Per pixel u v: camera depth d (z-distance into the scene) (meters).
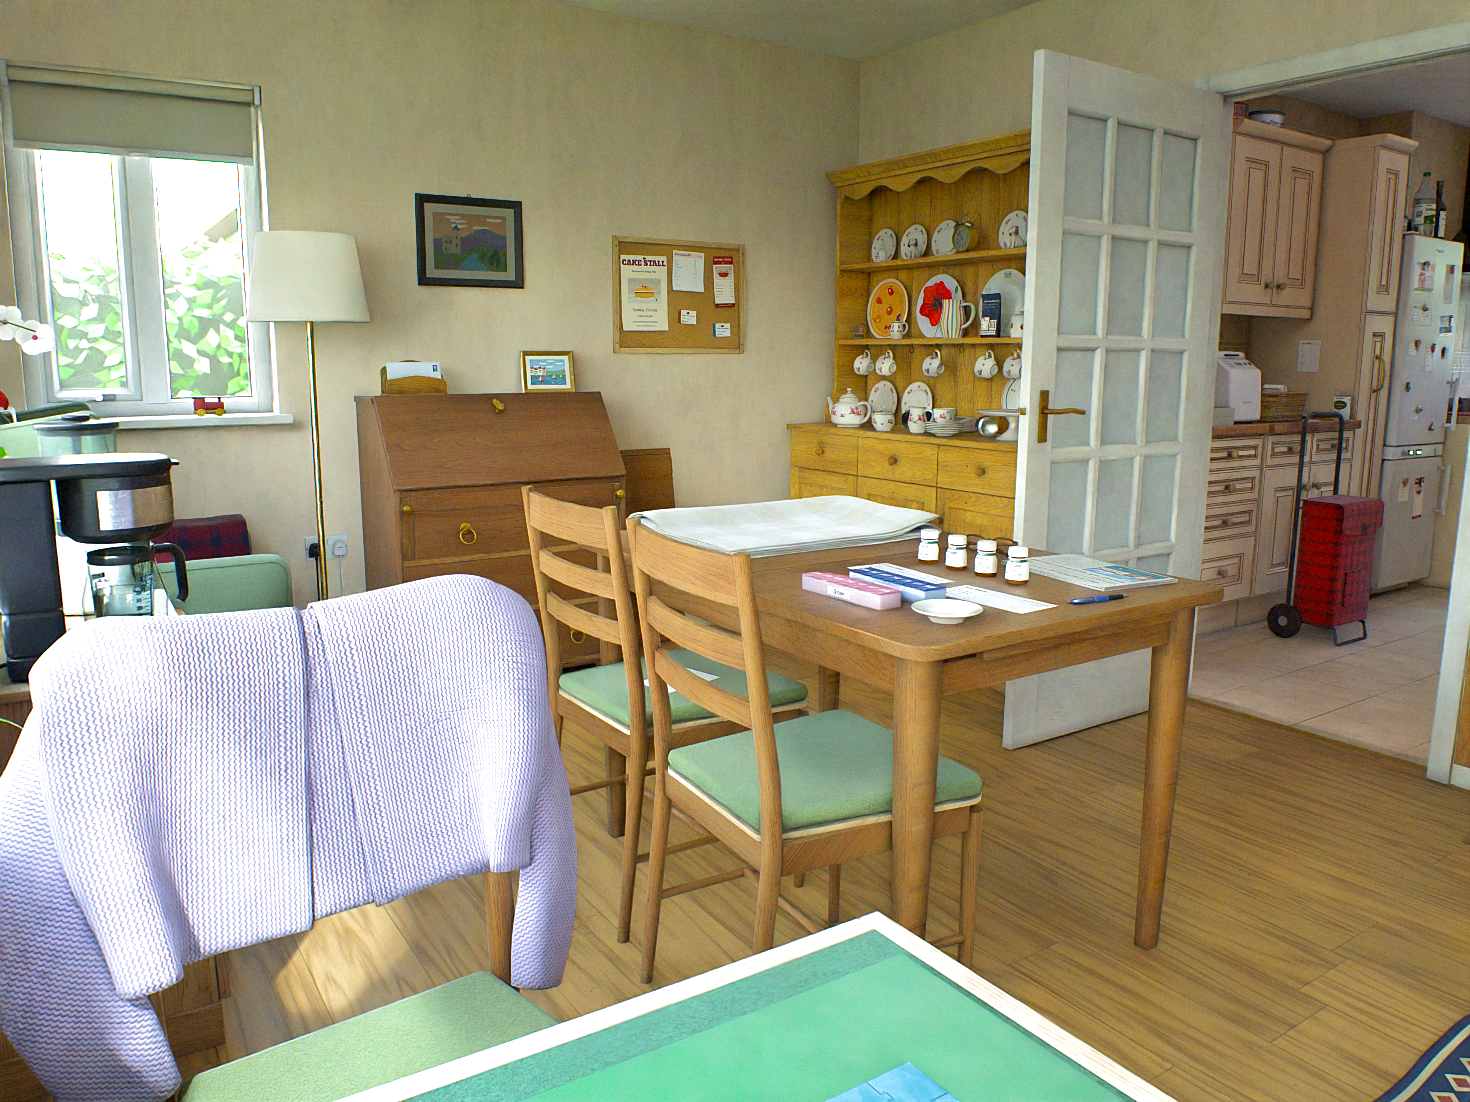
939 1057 0.728
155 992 1.000
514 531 3.688
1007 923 2.234
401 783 1.154
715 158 4.407
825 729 2.045
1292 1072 1.743
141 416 3.480
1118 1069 0.720
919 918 1.725
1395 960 2.070
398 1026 1.121
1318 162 4.864
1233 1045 1.818
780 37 4.383
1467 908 2.265
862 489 4.317
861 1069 0.715
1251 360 5.298
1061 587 1.982
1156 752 2.058
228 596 2.840
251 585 2.869
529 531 2.324
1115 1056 1.795
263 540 3.663
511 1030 1.118
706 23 4.199
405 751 1.154
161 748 0.992
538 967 1.219
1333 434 4.804
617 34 4.090
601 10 4.038
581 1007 1.936
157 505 1.679
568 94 4.020
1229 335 5.222
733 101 4.413
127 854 0.943
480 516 3.612
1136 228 3.180
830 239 4.789
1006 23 4.026
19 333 2.146
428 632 1.153
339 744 1.116
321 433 3.717
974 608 1.735
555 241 4.082
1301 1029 1.858
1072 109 2.959
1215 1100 1.679
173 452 3.466
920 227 4.457
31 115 3.141
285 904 1.083
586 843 2.601
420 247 3.787
